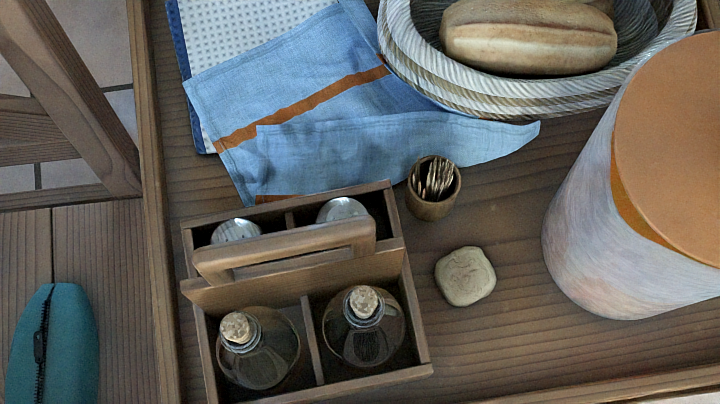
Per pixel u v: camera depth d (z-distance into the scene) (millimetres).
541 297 631
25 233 936
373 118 649
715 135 428
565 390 593
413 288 582
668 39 600
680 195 422
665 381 594
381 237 638
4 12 606
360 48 675
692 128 430
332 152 654
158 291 613
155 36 688
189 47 673
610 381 595
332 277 550
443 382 616
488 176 656
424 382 617
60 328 864
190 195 654
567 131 664
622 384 593
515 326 626
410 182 606
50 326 862
